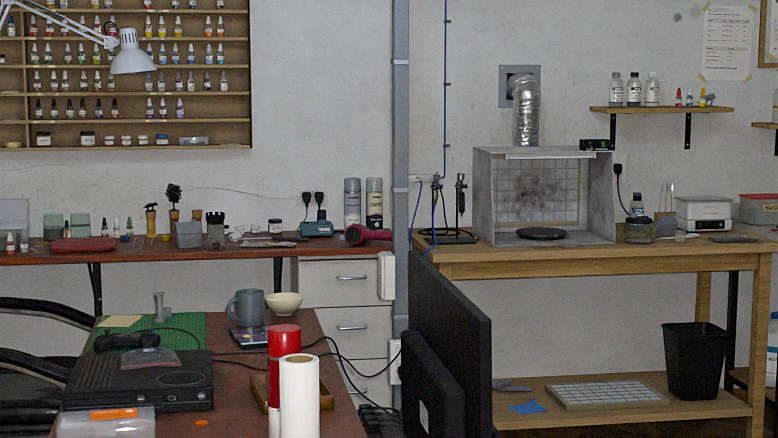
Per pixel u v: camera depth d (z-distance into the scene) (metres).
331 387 2.486
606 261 3.947
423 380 2.359
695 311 4.586
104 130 4.131
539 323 4.533
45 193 4.133
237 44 4.166
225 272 4.288
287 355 1.932
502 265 3.885
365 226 4.040
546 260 3.909
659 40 4.443
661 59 4.456
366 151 4.311
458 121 4.354
